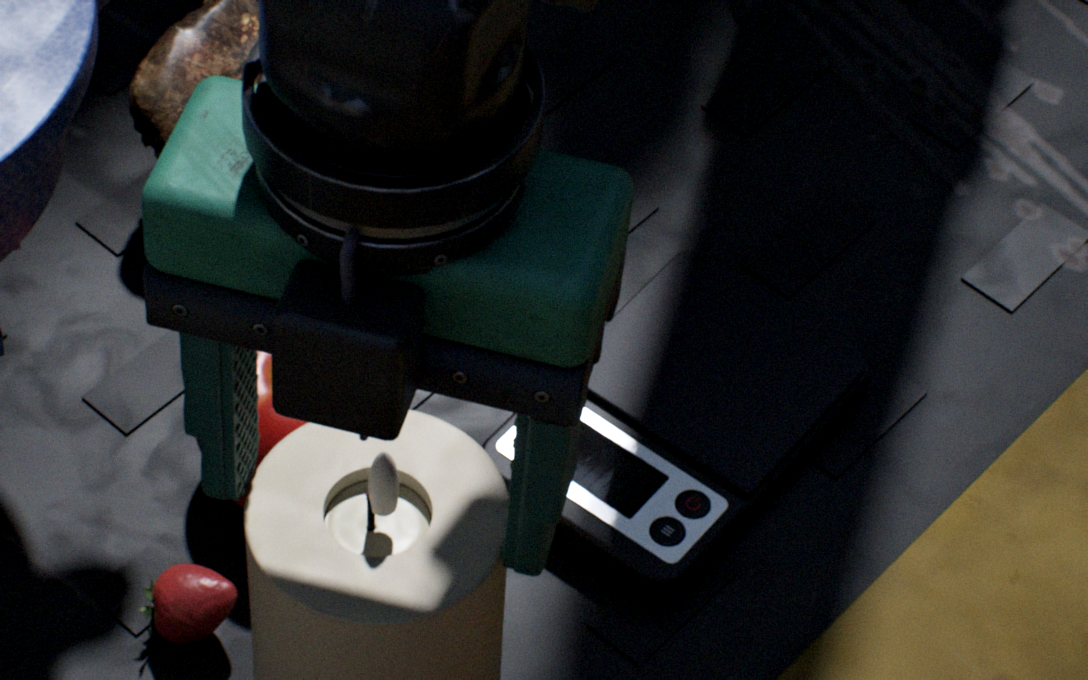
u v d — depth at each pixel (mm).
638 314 858
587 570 814
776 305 864
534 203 604
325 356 590
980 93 958
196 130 613
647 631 799
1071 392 862
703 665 794
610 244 601
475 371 614
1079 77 968
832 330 883
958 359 877
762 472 819
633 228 907
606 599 808
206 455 688
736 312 861
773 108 948
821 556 822
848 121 947
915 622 800
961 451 852
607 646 797
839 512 834
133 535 814
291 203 583
